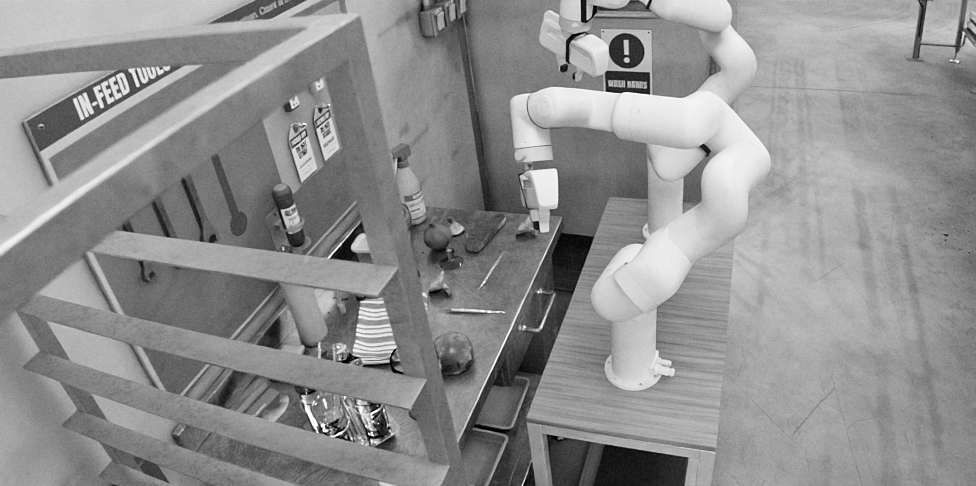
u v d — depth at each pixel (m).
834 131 4.026
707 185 1.060
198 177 1.267
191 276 1.269
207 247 0.584
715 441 1.258
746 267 3.001
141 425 1.179
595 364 1.476
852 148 3.820
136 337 0.686
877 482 1.982
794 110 4.337
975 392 2.206
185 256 0.576
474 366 1.426
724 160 1.053
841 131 4.017
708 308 1.585
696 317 1.564
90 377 0.824
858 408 2.244
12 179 0.900
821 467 2.068
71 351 1.024
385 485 1.165
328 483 1.202
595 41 1.495
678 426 1.302
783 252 3.060
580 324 1.594
